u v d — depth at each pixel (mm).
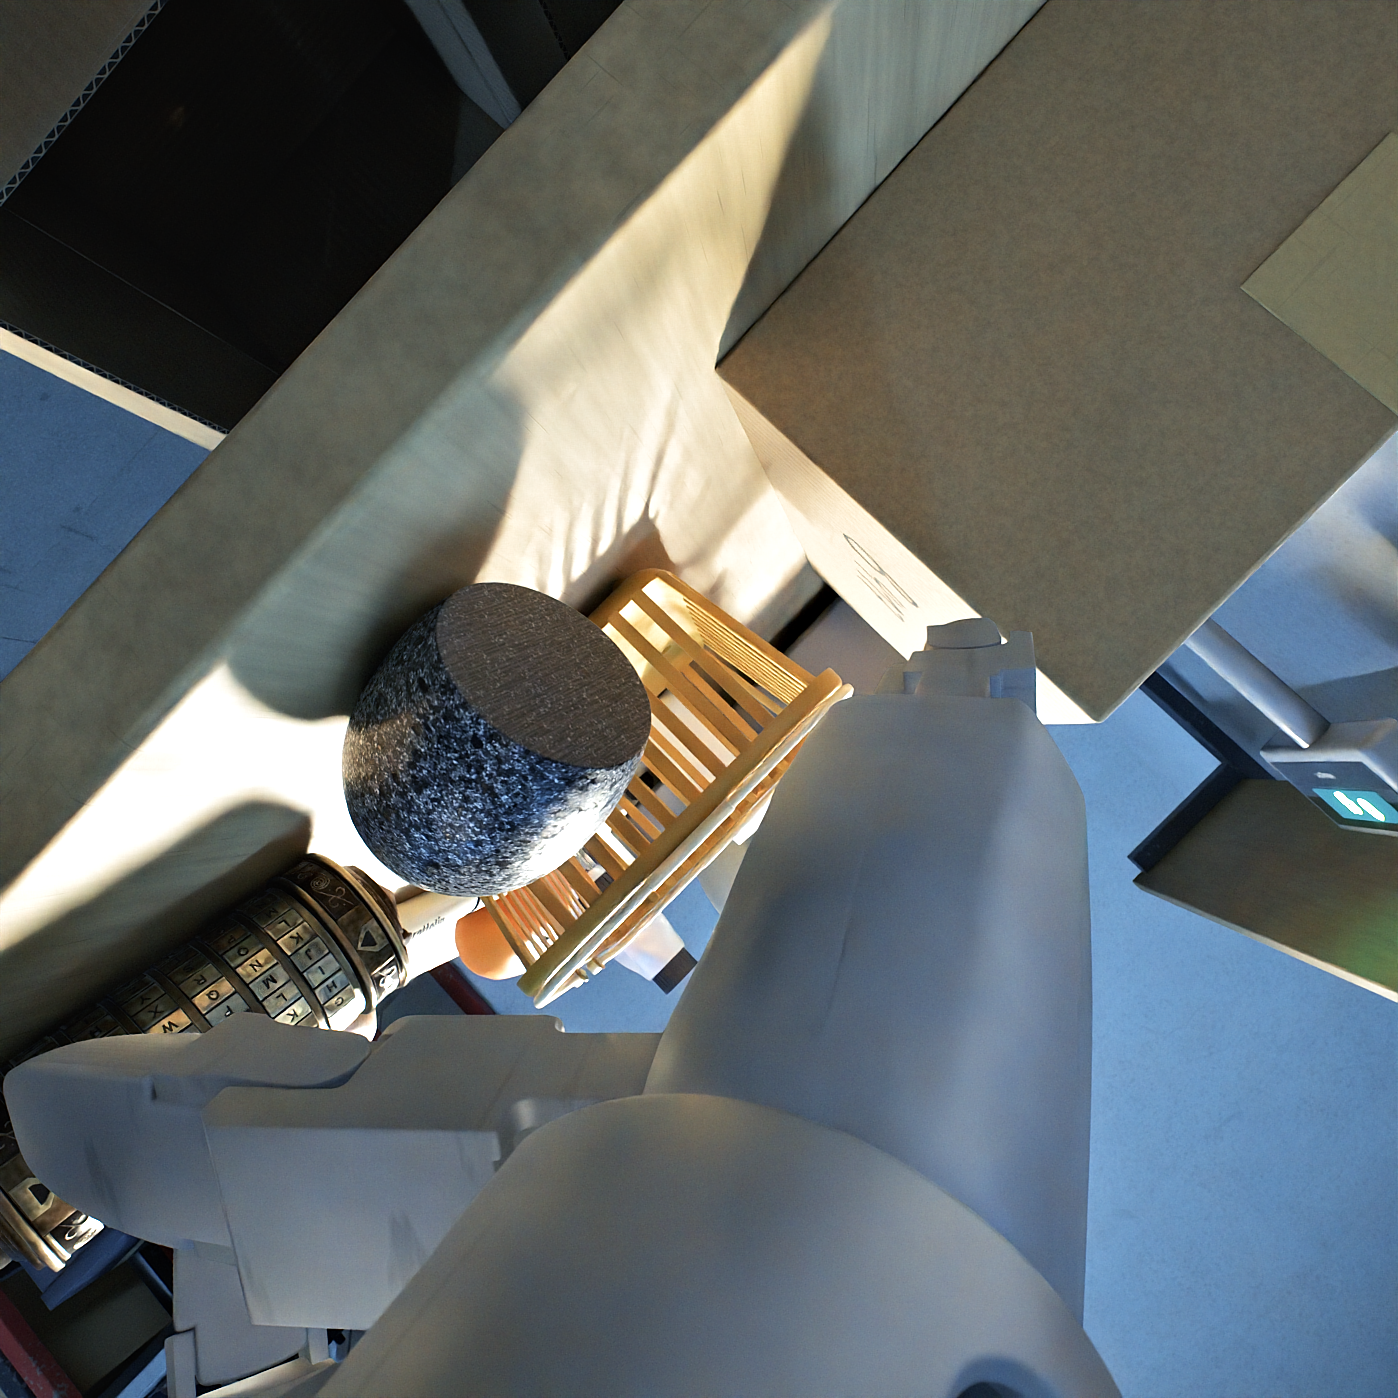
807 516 365
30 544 1295
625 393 230
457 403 183
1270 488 231
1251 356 233
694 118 178
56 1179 128
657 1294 56
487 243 182
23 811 188
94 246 581
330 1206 105
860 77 204
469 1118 102
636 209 180
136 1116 117
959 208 246
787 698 417
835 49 189
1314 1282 1856
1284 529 230
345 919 273
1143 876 1385
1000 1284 64
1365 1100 1864
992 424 243
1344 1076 1872
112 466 1301
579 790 213
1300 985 1894
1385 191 228
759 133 191
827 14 179
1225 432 233
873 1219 64
